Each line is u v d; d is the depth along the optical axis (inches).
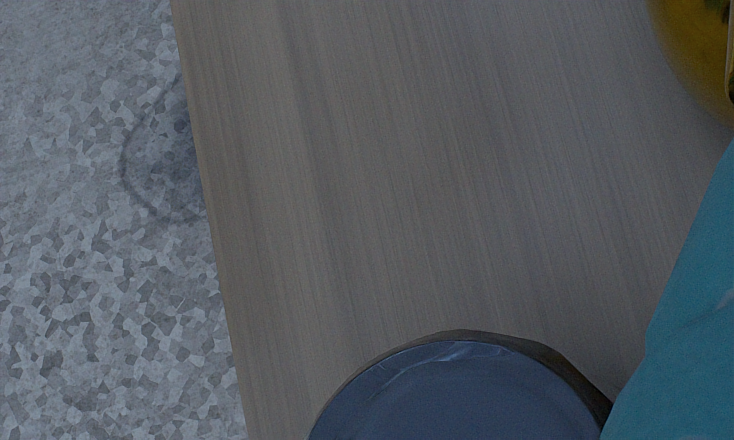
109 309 54.21
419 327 14.40
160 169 55.43
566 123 14.59
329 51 15.69
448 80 15.15
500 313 14.18
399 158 15.04
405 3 15.59
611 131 14.42
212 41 16.20
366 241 14.86
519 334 14.06
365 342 14.52
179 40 16.37
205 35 16.25
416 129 15.08
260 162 15.53
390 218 14.86
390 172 15.02
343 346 14.58
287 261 15.06
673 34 12.63
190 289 53.42
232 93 15.90
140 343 53.36
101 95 57.35
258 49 15.98
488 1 15.29
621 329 13.76
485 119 14.88
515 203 14.49
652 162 14.18
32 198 56.84
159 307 53.59
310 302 14.84
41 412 53.74
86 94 57.59
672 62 13.11
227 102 15.89
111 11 58.50
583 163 14.40
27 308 55.34
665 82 14.40
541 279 14.16
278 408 14.59
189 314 53.12
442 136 14.97
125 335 53.66
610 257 14.02
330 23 15.80
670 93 14.35
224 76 16.00
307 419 14.45
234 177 15.57
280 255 15.11
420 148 15.00
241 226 15.36
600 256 14.05
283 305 14.92
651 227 13.98
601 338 13.79
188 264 53.77
